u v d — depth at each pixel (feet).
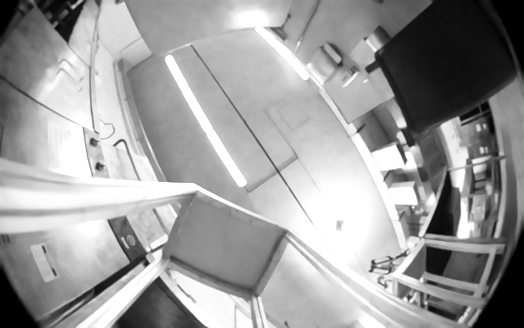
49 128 0.787
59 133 0.971
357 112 4.953
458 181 5.753
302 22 4.503
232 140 10.966
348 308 8.733
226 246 1.972
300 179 10.926
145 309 1.401
